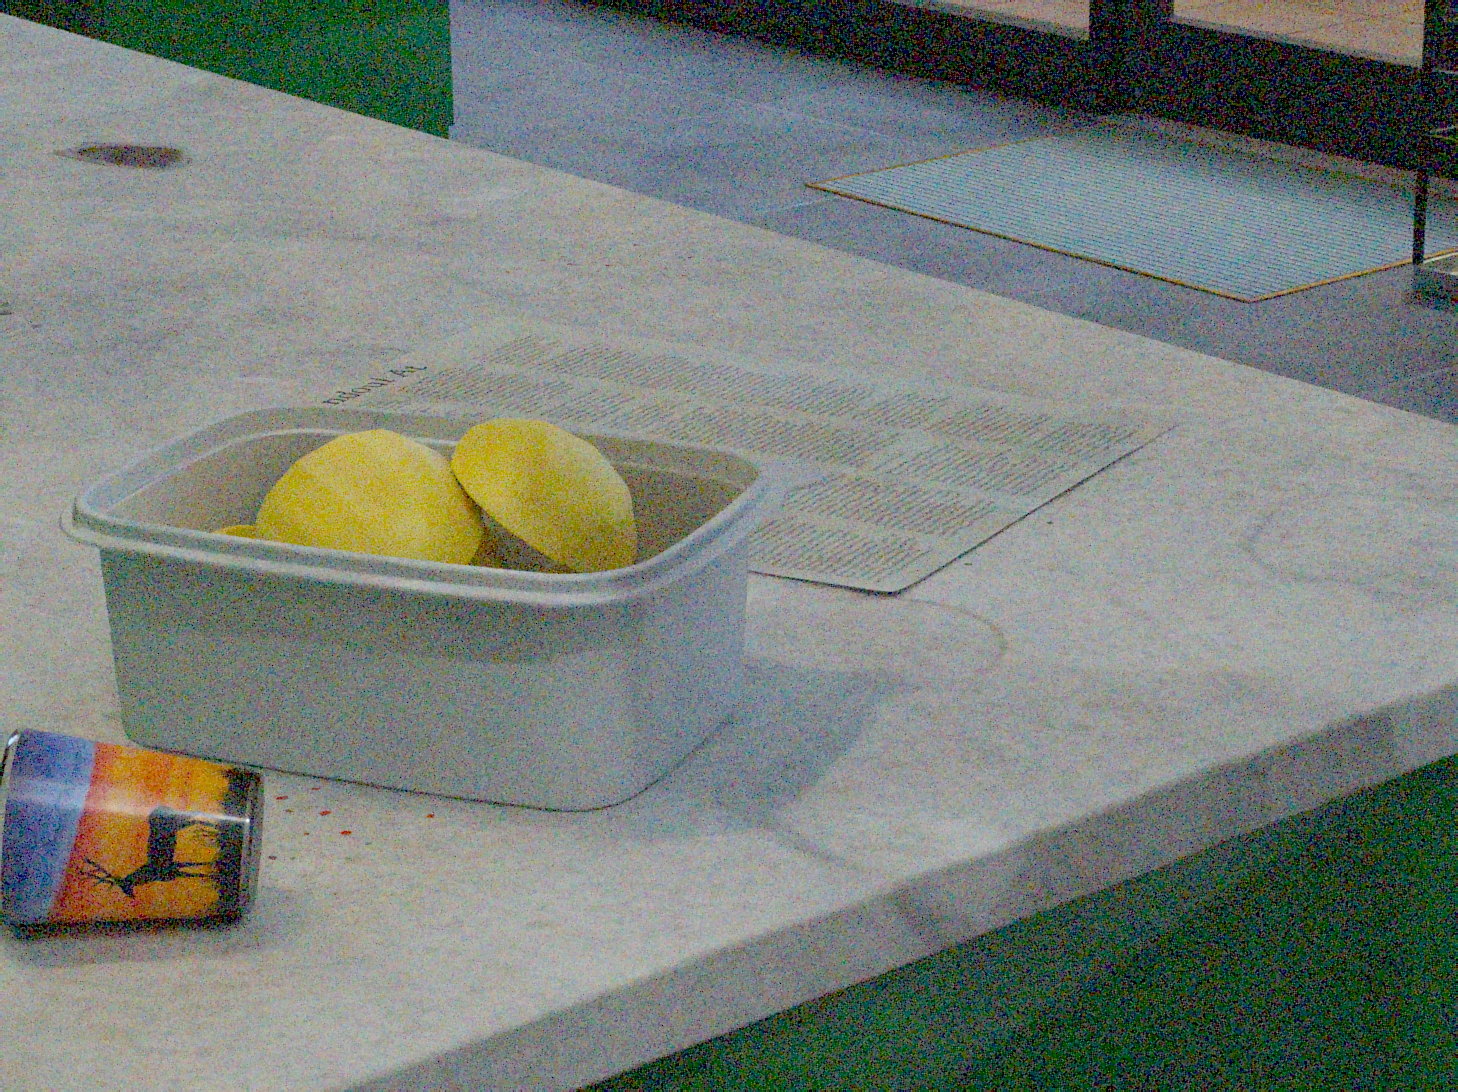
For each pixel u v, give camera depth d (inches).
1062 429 47.19
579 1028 31.20
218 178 63.00
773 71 235.47
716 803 35.24
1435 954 39.78
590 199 60.89
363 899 33.18
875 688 38.21
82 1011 31.01
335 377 50.40
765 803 35.22
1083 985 35.97
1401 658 38.81
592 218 59.53
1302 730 36.84
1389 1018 39.53
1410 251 184.84
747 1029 33.00
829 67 236.46
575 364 50.75
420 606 34.79
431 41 199.57
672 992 31.82
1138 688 38.08
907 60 233.67
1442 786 39.06
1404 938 39.32
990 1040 35.26
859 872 33.57
